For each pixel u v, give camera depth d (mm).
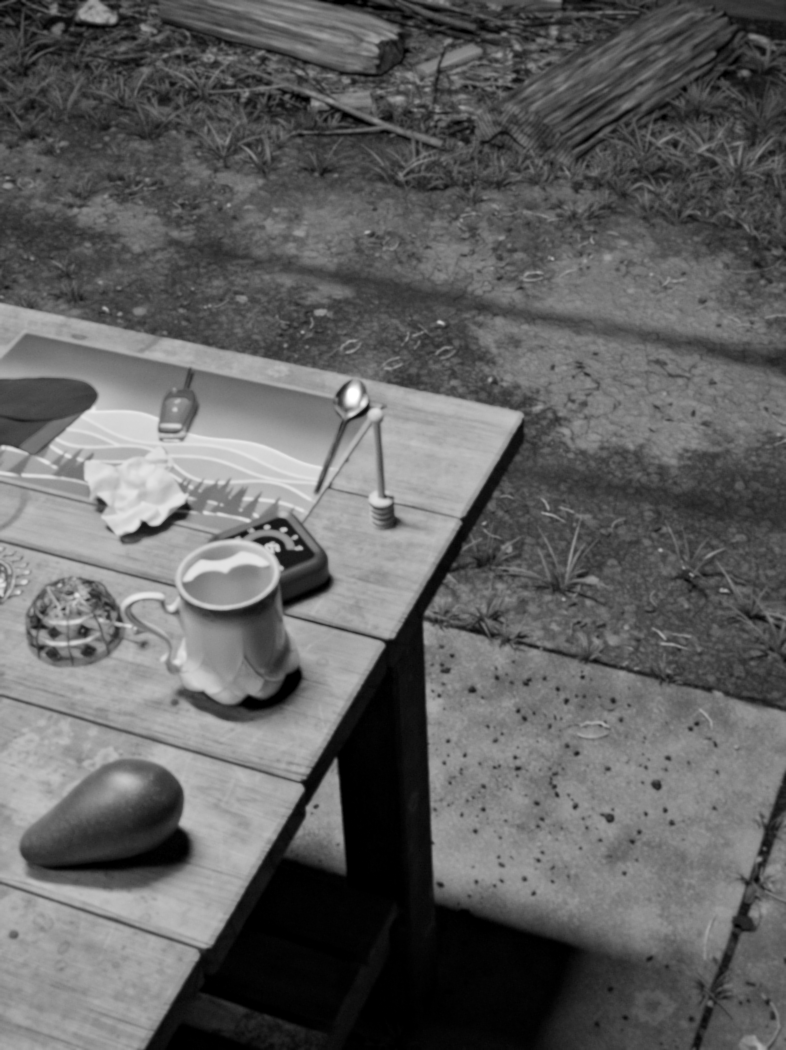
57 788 1334
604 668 2507
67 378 1714
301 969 1862
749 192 3401
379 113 3693
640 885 2223
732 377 3000
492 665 2521
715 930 2167
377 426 1480
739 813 2301
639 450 2864
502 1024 2082
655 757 2379
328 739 1362
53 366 1733
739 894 2205
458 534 1540
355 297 3234
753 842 2265
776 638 2516
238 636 1340
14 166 3660
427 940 2044
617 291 3200
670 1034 2061
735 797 2321
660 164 3430
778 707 2441
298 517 1547
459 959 2153
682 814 2304
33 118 3732
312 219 3441
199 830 1298
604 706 2450
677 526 2724
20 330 1788
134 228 3449
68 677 1421
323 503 1564
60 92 3862
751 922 2171
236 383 1698
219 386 1695
